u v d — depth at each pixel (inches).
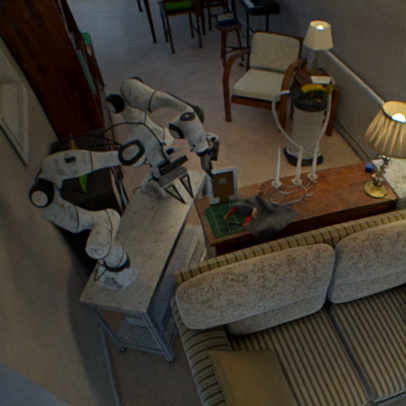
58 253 73.02
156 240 75.15
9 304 44.45
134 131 47.06
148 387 89.65
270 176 120.47
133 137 47.47
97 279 66.57
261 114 135.79
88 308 71.16
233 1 161.29
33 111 74.83
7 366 39.96
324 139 131.15
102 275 67.99
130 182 116.50
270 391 66.58
